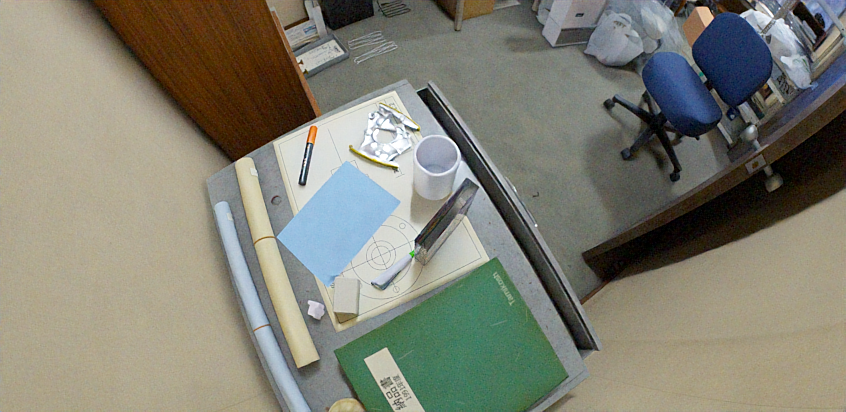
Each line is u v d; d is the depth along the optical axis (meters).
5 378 0.063
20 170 0.136
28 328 0.107
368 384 0.440
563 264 1.286
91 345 0.177
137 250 0.318
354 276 0.540
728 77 0.904
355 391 0.472
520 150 1.483
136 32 0.384
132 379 0.210
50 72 0.186
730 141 1.462
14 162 0.128
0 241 0.099
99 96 0.300
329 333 0.507
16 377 0.074
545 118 1.551
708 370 0.278
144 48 0.425
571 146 1.490
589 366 0.603
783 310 0.211
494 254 0.548
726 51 0.854
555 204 1.383
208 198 0.622
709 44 0.938
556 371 0.436
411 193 0.591
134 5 0.337
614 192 1.398
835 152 0.240
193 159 0.612
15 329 0.092
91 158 0.265
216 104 0.672
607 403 0.413
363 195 0.591
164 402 0.237
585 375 0.464
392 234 0.565
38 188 0.162
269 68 0.677
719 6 1.802
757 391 0.163
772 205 0.451
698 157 1.474
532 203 1.387
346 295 0.498
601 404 0.423
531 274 0.533
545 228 1.345
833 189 0.210
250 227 0.535
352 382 0.441
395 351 0.458
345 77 1.670
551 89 1.624
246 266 0.529
